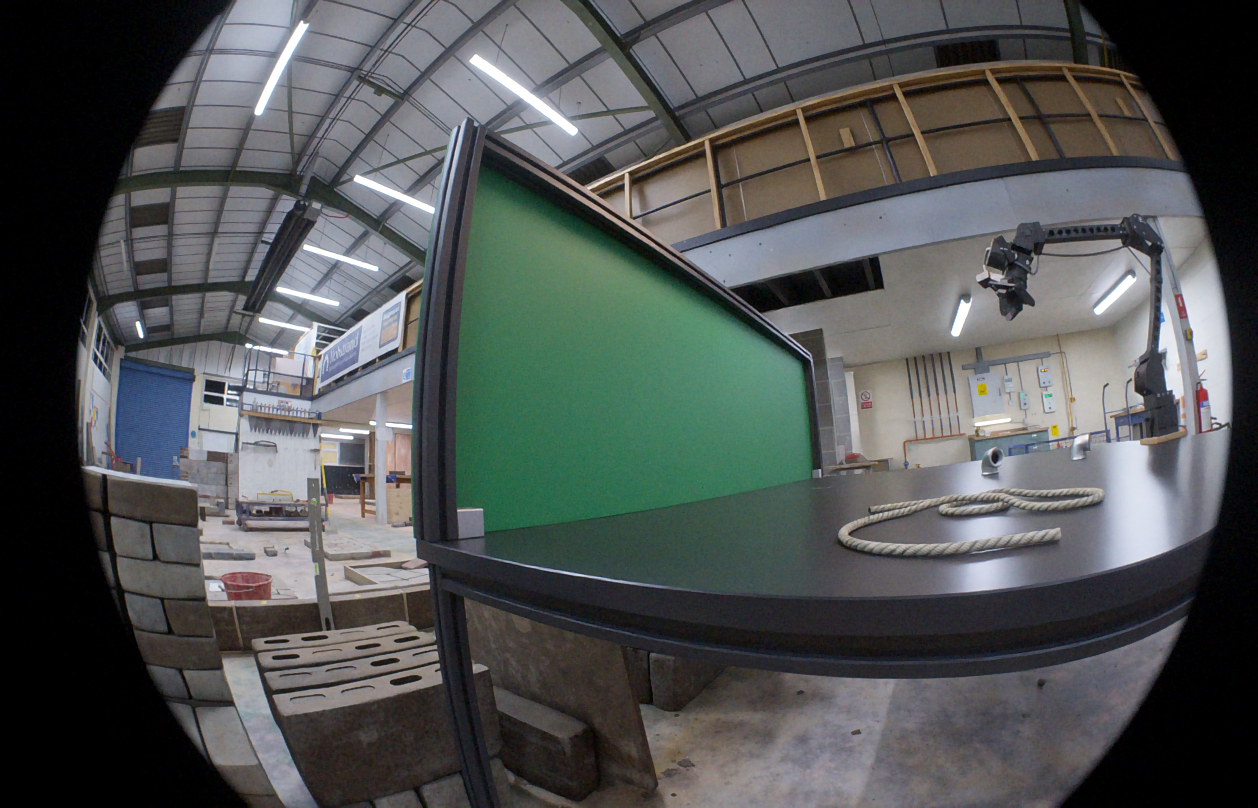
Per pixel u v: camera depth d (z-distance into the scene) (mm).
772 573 284
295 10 2345
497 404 605
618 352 860
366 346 7108
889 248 2746
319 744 407
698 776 854
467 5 3797
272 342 13522
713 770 875
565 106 5423
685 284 1143
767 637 239
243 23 2027
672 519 677
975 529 312
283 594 1828
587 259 817
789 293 3972
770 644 244
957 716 852
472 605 1024
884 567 256
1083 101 1801
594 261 834
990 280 867
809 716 1088
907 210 2687
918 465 5783
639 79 4595
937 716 892
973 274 3089
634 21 4158
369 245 8393
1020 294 808
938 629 177
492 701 712
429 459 464
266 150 4828
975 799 476
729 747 981
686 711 1219
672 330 1050
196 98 2572
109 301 4505
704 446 1104
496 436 596
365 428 10569
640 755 799
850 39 3953
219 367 11740
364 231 7922
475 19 4014
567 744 773
